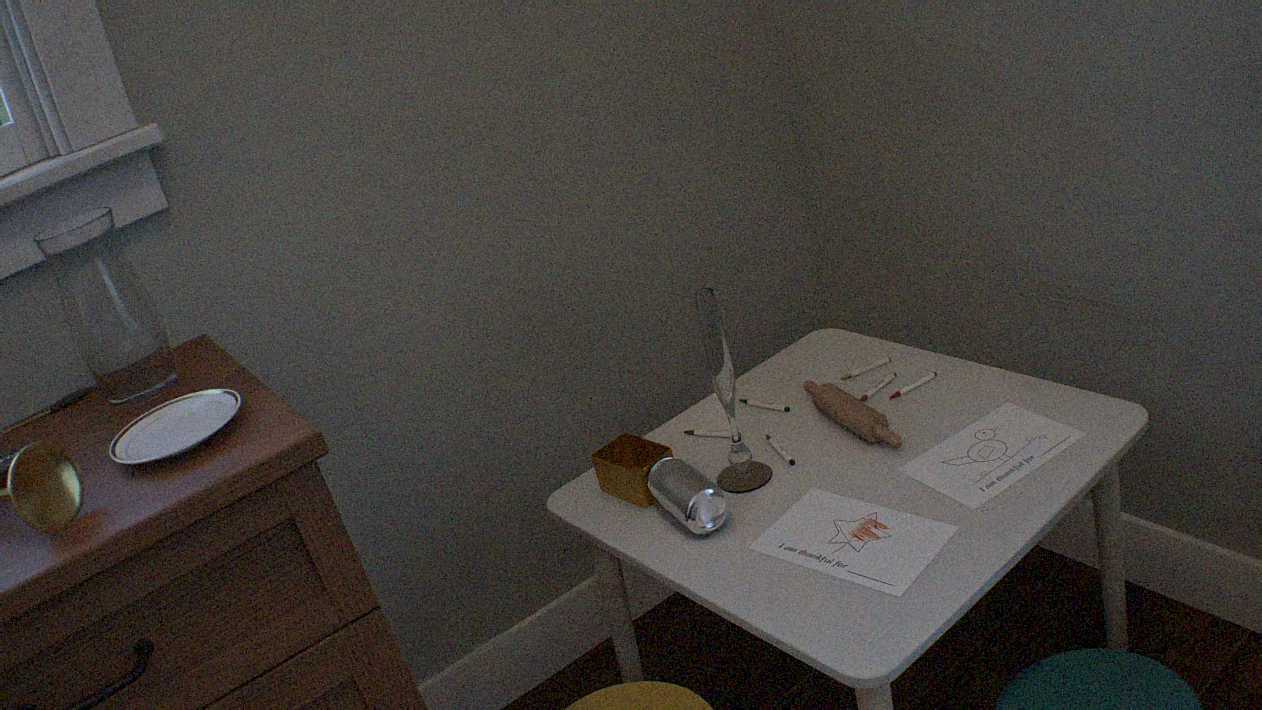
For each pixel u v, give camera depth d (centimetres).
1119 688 119.3
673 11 173.4
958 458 133.3
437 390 162.7
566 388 177.7
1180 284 143.5
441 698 174.2
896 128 175.1
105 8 120.4
